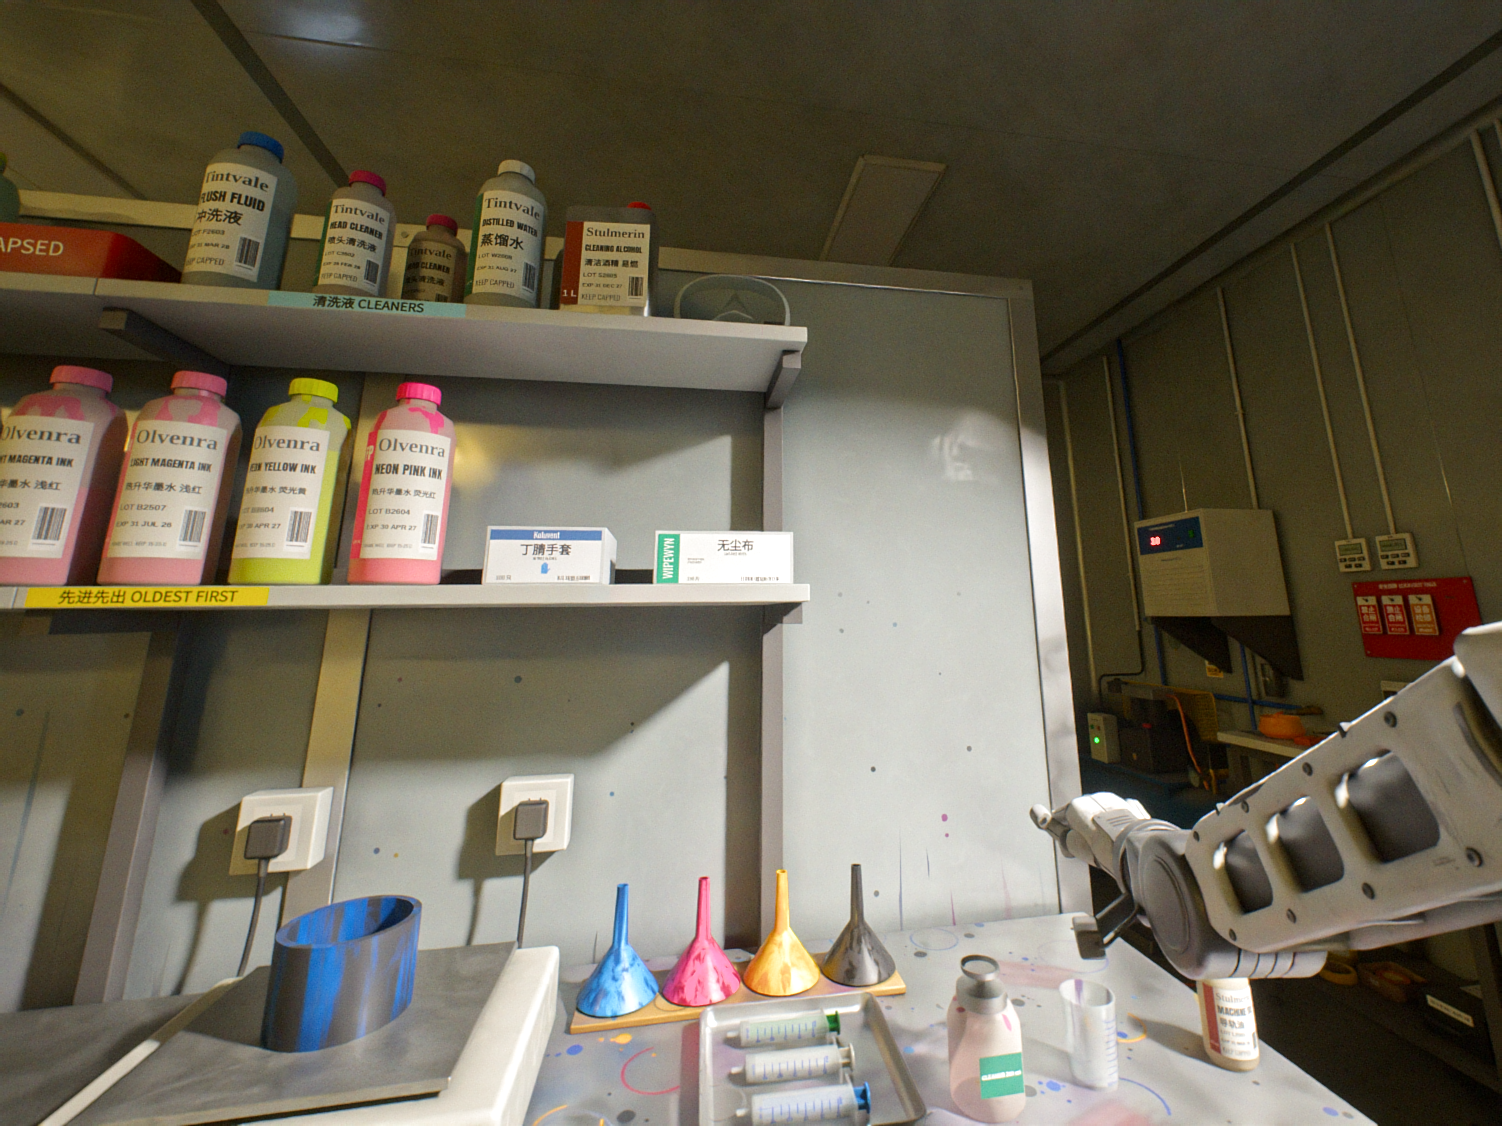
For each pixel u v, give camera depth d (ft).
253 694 2.829
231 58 6.256
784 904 2.652
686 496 3.371
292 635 2.905
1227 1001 2.119
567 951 2.831
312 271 3.276
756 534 2.699
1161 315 11.857
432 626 3.017
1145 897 1.493
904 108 6.978
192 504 2.272
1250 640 8.986
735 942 2.957
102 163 7.660
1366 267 8.361
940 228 9.163
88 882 2.586
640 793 3.022
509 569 2.415
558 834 2.805
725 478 3.431
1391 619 7.832
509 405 3.308
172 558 2.215
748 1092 2.007
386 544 2.317
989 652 3.485
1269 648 9.013
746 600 2.489
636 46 6.179
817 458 3.551
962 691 3.410
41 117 6.937
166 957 2.578
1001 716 3.419
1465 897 0.812
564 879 2.889
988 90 6.751
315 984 1.751
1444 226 7.510
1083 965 2.723
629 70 6.449
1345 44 6.253
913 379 3.768
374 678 2.927
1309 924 1.040
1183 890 1.345
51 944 2.524
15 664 2.698
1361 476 8.334
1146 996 2.499
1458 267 7.360
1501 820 0.744
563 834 2.808
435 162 7.714
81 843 2.609
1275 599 9.131
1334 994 6.810
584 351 2.852
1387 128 7.357
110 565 2.158
